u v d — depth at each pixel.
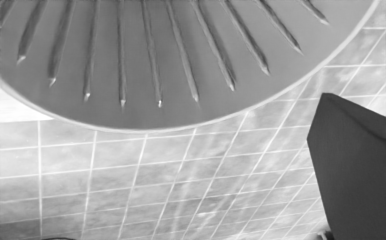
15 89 0.132
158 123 0.166
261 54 0.169
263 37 0.168
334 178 0.066
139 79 0.167
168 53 0.173
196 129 1.950
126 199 2.285
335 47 0.155
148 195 2.311
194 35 0.175
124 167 2.044
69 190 2.080
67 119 0.148
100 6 0.167
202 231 2.871
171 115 0.168
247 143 2.152
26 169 1.866
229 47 0.173
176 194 2.380
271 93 0.167
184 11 0.177
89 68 0.156
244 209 2.764
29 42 0.136
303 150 2.352
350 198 0.061
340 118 0.064
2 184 1.907
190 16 0.177
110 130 0.158
